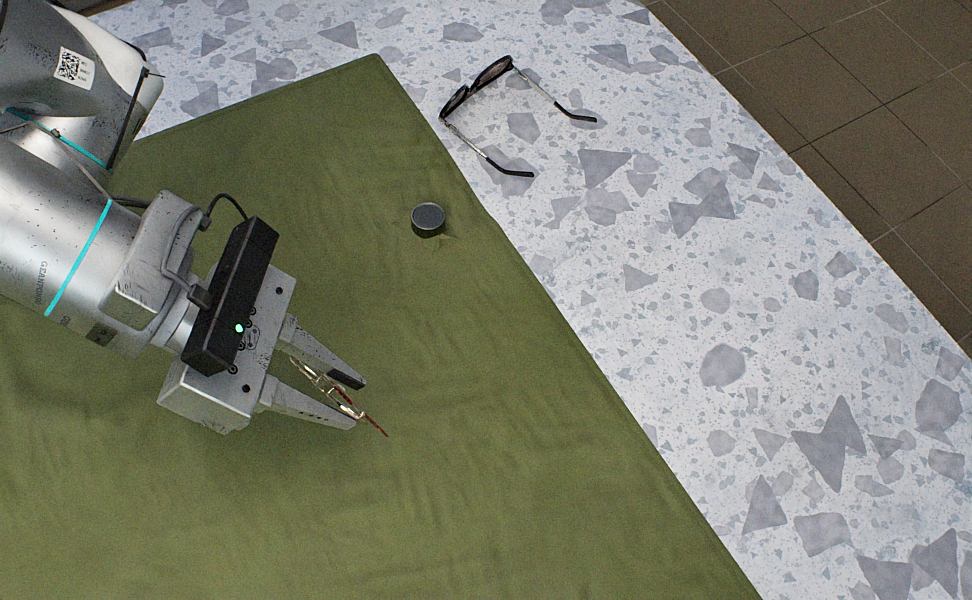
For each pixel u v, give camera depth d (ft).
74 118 2.009
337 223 2.990
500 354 2.765
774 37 8.072
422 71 3.418
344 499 2.470
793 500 2.570
